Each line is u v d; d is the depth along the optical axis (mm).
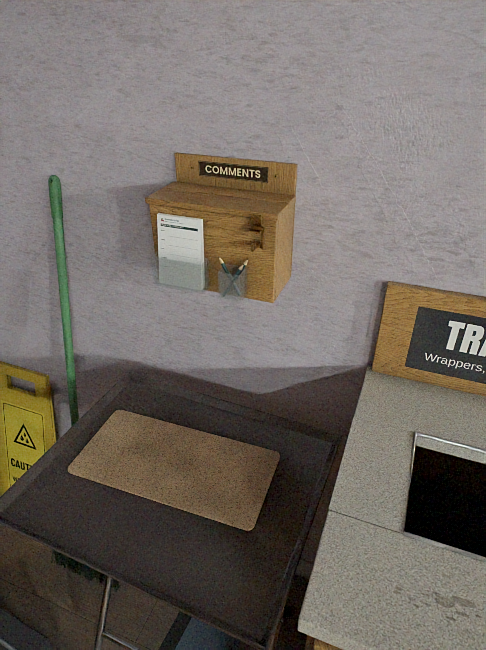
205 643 1409
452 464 1093
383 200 856
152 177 1011
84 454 1020
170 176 994
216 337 1179
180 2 812
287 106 835
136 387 1214
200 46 837
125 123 969
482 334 894
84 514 900
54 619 1470
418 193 828
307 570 1549
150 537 860
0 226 1263
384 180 838
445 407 935
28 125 1061
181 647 1399
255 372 1191
